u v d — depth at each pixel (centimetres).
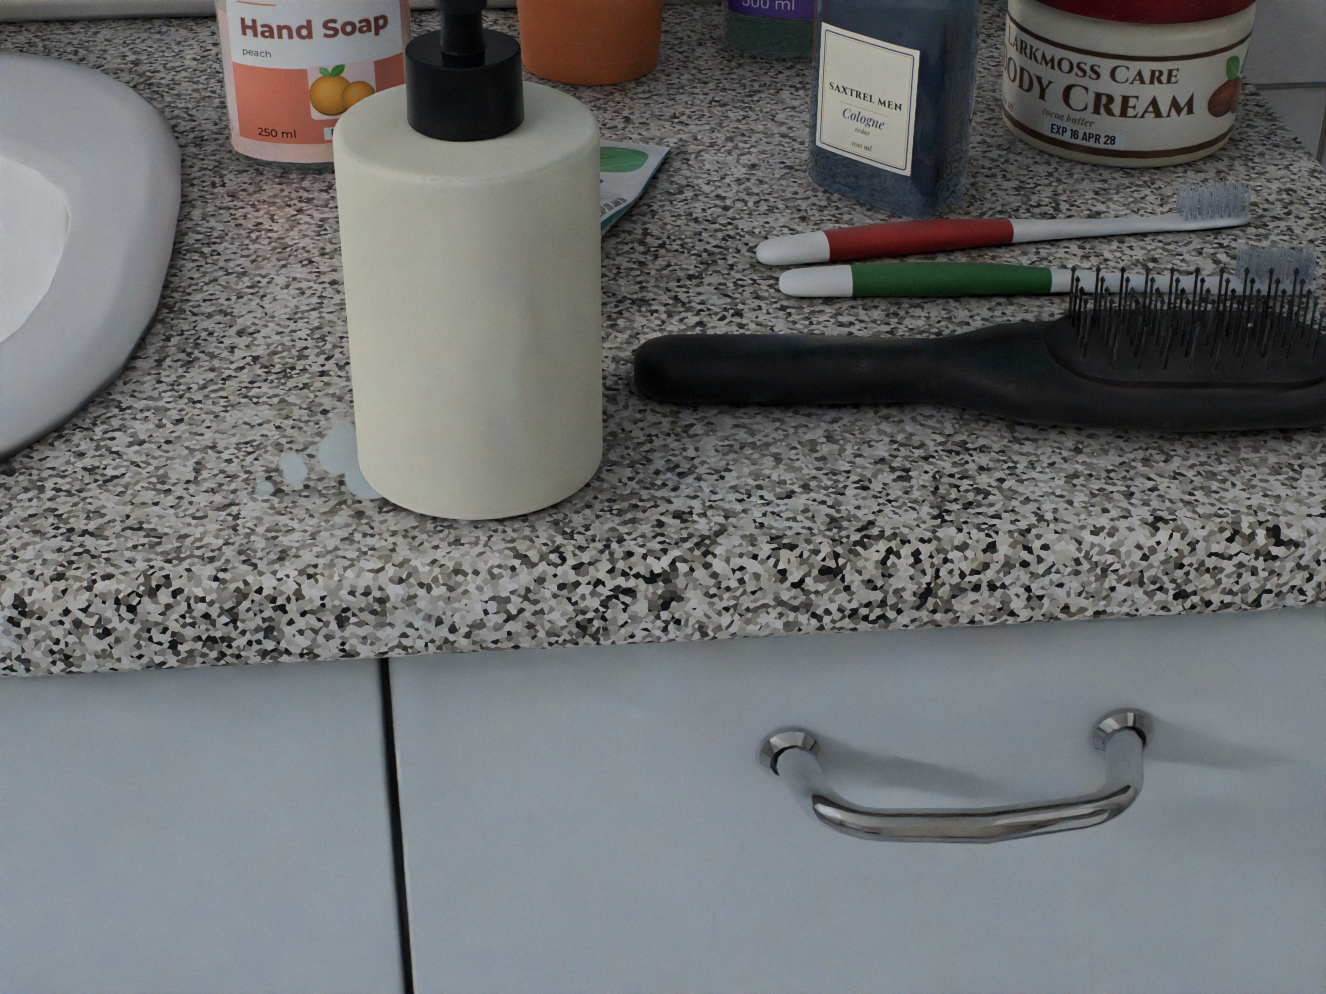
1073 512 65.1
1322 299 76.7
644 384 69.7
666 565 63.1
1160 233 81.1
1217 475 66.9
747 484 66.3
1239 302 68.3
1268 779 73.4
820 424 69.3
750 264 78.7
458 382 61.6
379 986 74.4
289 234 80.4
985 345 70.0
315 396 70.5
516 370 61.7
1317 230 81.4
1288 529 64.7
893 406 70.3
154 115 86.8
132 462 67.0
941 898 74.8
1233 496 65.9
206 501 65.2
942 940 75.9
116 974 72.9
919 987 77.1
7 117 86.1
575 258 61.3
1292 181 85.0
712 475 66.7
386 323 61.4
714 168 85.6
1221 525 64.7
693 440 68.4
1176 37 82.7
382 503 65.2
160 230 78.3
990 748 71.4
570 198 60.1
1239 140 88.3
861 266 76.4
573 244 61.0
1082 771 72.3
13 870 70.0
